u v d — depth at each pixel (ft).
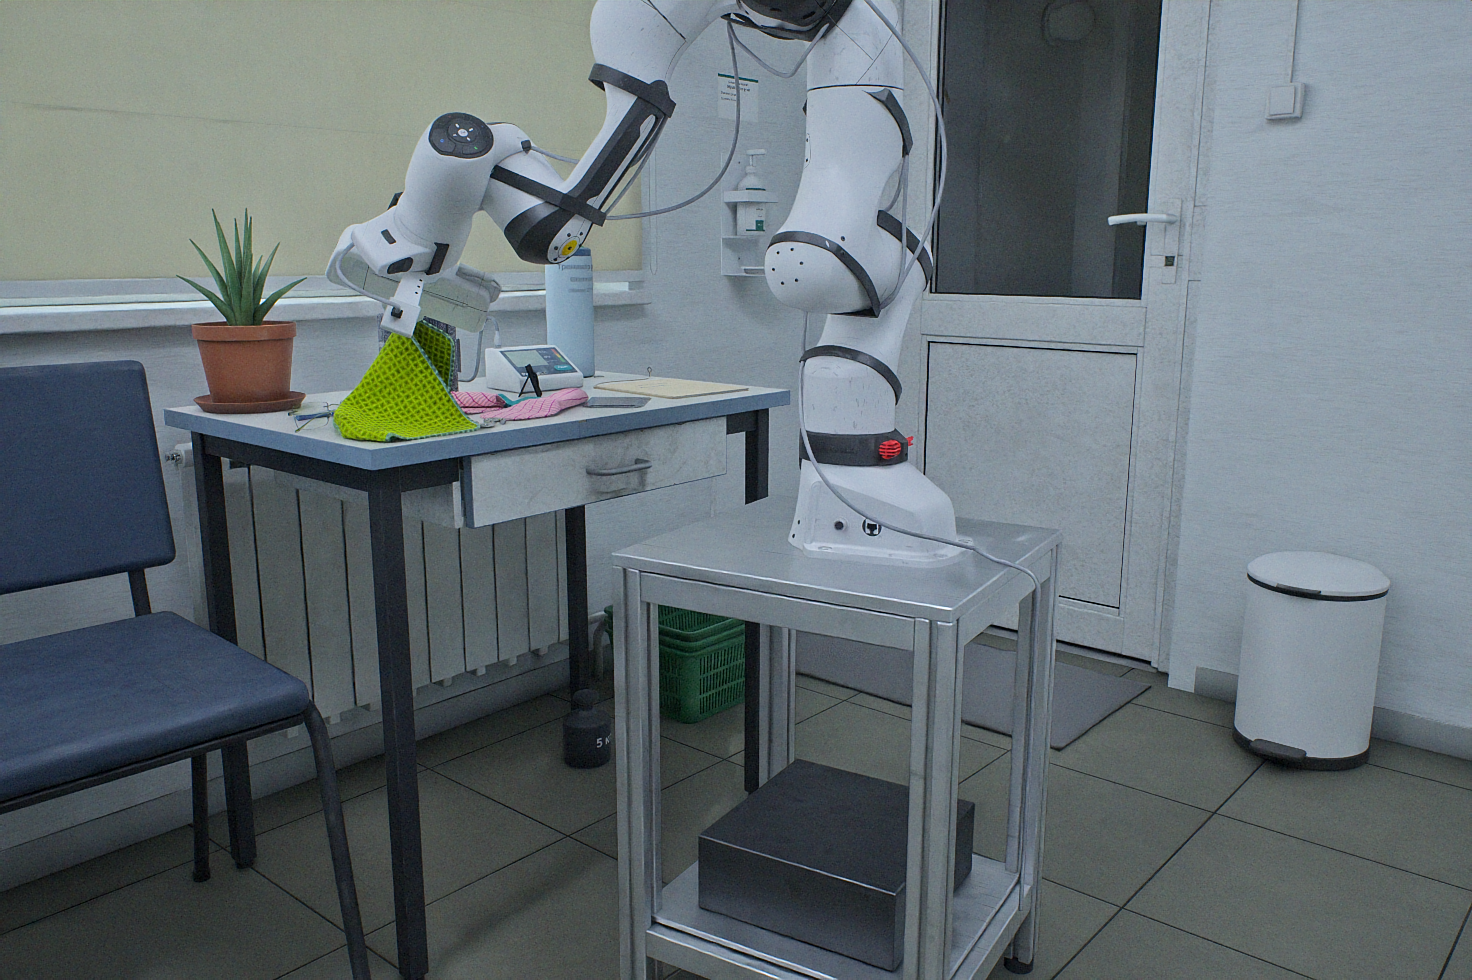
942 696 3.900
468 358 7.650
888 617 3.959
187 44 5.999
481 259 7.552
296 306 6.526
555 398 5.673
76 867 6.139
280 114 6.419
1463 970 5.284
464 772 7.262
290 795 6.952
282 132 6.437
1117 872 6.110
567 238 4.464
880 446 4.409
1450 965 5.320
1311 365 7.727
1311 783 7.135
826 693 8.566
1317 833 6.523
